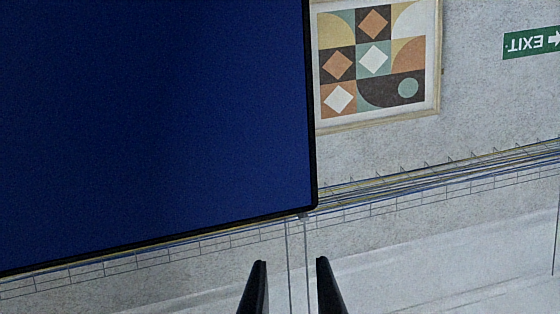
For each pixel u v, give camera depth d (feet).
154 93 1.869
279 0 1.904
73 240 1.927
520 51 13.493
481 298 14.462
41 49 1.733
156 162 1.936
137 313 12.472
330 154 12.818
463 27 12.904
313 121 2.062
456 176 12.559
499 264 14.882
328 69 12.194
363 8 12.040
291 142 2.061
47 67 1.752
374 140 13.048
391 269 14.108
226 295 13.034
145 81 1.850
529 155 13.108
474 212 14.483
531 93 13.966
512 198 14.719
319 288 0.853
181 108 1.909
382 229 13.802
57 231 1.903
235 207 2.068
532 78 13.850
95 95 1.817
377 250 13.909
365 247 13.804
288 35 1.947
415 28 12.523
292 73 1.989
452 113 13.460
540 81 13.945
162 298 12.598
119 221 1.956
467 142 13.818
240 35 1.899
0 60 1.708
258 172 2.056
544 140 14.493
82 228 1.925
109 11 1.759
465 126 13.671
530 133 14.301
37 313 11.855
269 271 13.205
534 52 13.617
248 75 1.945
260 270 0.866
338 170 12.993
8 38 1.698
